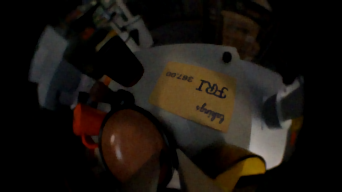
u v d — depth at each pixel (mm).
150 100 161
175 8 1441
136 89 196
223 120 109
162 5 1384
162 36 1537
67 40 357
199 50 183
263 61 657
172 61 194
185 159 62
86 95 262
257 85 182
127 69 155
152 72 200
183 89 149
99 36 867
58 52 294
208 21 1391
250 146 133
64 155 109
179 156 70
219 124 109
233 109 116
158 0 1220
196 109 129
